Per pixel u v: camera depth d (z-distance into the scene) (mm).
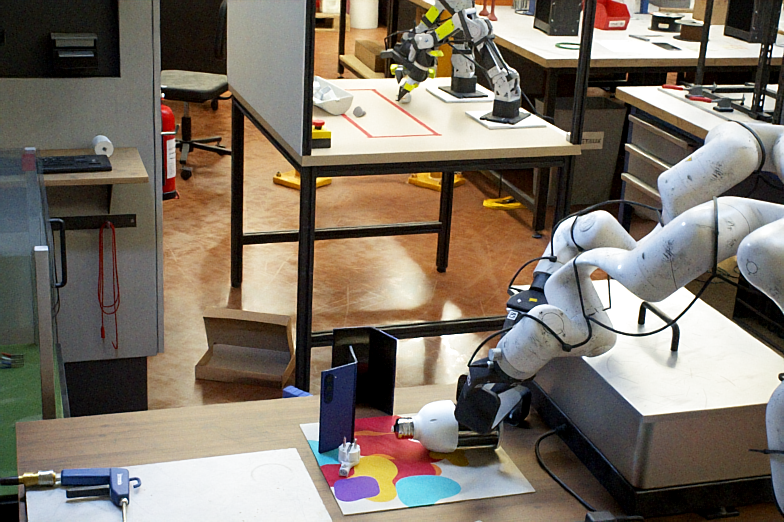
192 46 7443
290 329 4095
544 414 2267
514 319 2149
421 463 2108
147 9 3349
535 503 2009
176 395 3953
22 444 2106
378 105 4369
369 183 6341
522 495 2030
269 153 6794
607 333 1828
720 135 2053
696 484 1976
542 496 2031
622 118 6052
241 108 4480
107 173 3210
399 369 4224
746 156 2015
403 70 4551
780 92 4098
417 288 4961
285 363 4211
